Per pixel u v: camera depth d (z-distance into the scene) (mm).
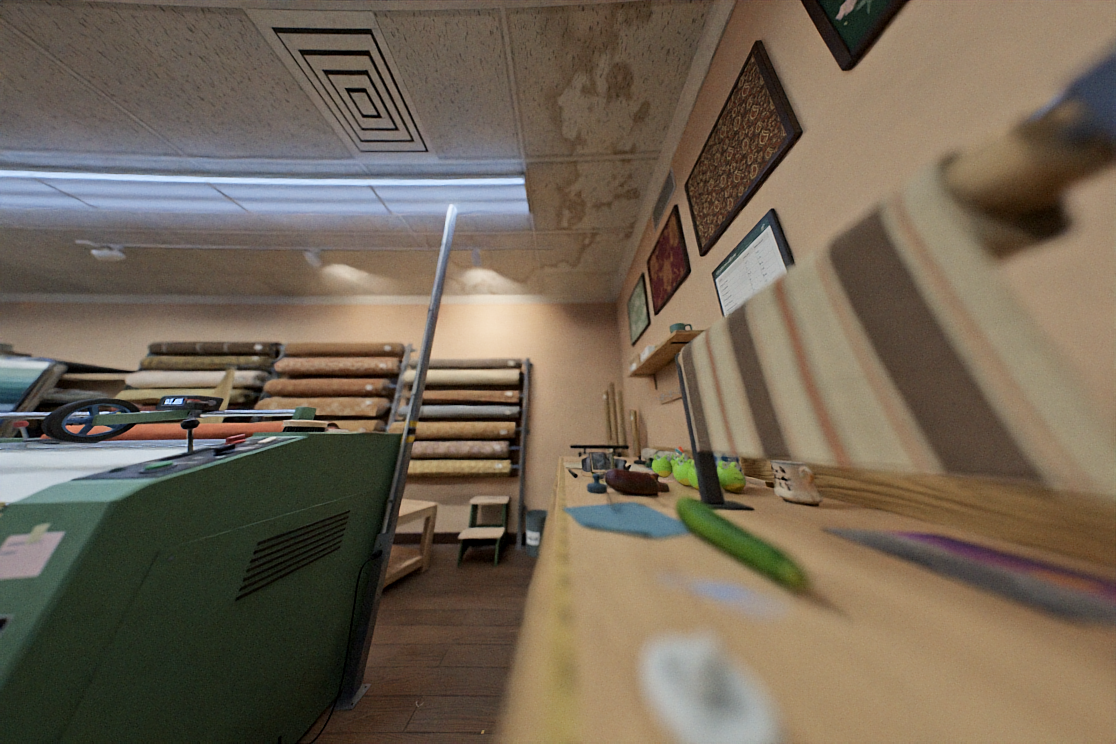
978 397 189
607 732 132
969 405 194
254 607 755
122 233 2424
